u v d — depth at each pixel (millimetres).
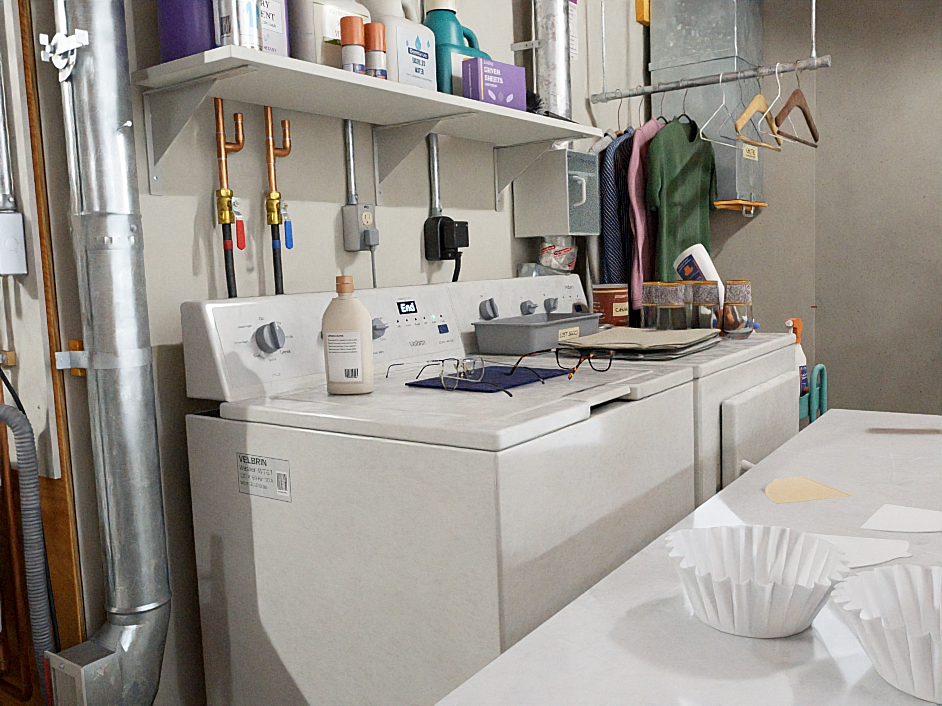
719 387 1726
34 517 1363
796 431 2085
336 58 1609
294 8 1567
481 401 1307
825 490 1220
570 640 775
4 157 1345
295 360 1527
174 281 1549
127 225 1327
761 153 3217
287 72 1380
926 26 2908
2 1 1325
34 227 1348
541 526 1170
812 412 2303
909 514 1097
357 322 1405
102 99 1292
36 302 1362
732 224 3373
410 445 1158
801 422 3297
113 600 1371
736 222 3363
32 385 1398
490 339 1942
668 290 2062
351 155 1888
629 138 2625
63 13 1274
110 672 1327
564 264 2451
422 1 2105
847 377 3179
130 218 1332
